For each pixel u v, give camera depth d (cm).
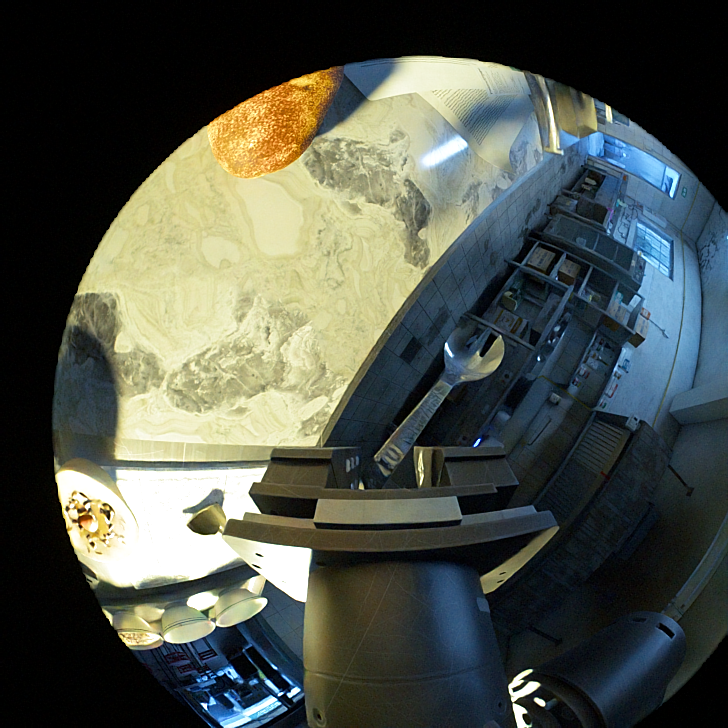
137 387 6.0
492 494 6.7
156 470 9.1
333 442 167.2
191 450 12.3
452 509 6.0
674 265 136.5
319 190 8.5
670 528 103.3
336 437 166.7
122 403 5.1
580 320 207.7
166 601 8.7
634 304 181.9
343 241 13.2
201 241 5.3
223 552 19.6
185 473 12.0
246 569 26.2
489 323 194.5
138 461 7.4
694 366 141.6
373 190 11.1
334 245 12.9
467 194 17.0
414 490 6.5
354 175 9.0
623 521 122.9
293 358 17.0
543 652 128.9
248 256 8.7
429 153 10.1
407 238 17.2
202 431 12.5
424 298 147.1
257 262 9.5
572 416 214.2
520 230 174.6
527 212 157.9
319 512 5.4
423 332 173.7
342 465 9.4
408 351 175.1
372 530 5.6
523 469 229.8
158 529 9.7
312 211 9.5
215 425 13.5
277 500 5.7
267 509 5.9
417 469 15.3
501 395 184.9
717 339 88.4
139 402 6.5
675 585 57.9
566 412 217.1
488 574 7.2
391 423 220.3
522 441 228.0
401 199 13.3
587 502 168.6
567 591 131.7
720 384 72.2
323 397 22.8
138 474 7.3
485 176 15.8
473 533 5.4
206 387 11.4
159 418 8.5
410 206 14.4
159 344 6.6
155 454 9.0
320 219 10.5
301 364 18.1
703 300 112.3
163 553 10.2
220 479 15.9
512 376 182.5
